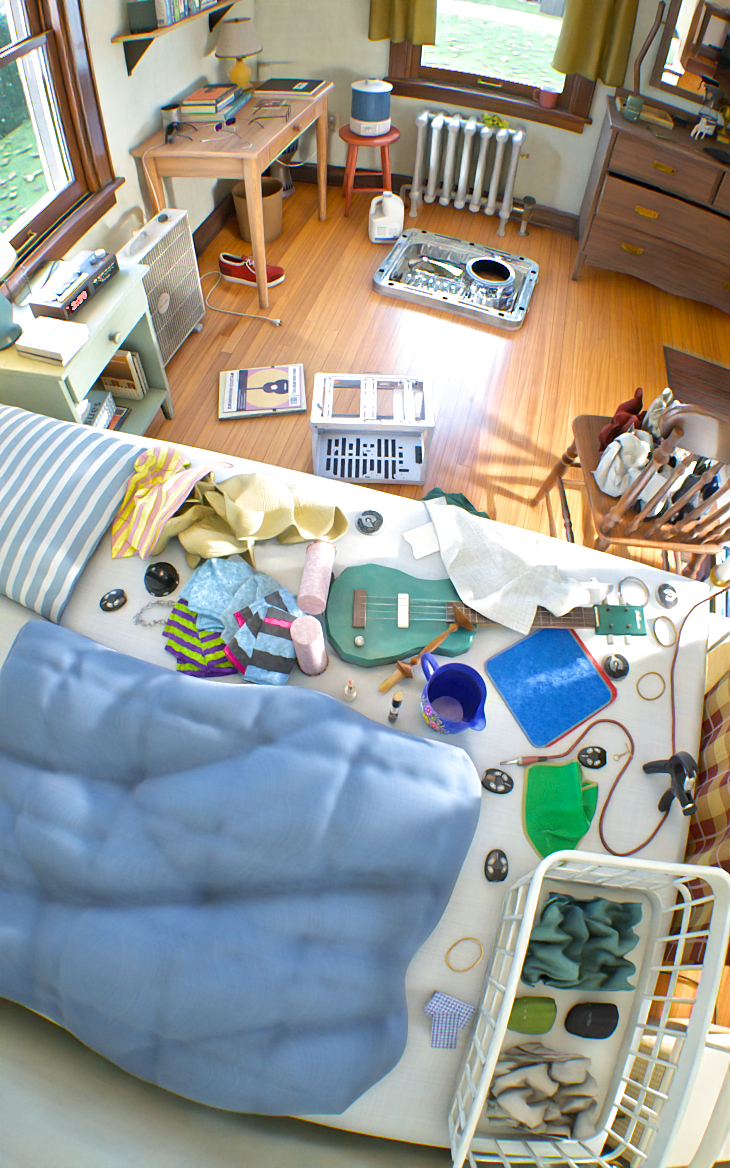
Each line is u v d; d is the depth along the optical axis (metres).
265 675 1.080
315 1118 0.771
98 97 1.475
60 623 1.143
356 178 2.889
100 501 1.185
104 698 0.948
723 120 1.950
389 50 2.182
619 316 2.532
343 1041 0.700
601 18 1.674
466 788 0.933
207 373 2.268
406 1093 0.790
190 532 1.151
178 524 1.145
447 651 1.113
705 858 0.916
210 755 0.941
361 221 2.779
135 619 1.152
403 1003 0.813
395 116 2.516
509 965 0.891
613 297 2.597
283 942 0.767
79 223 1.683
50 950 0.720
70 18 1.146
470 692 1.073
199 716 0.945
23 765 0.926
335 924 0.785
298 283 2.527
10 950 0.716
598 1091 0.715
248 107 1.984
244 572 1.160
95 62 1.389
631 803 1.023
